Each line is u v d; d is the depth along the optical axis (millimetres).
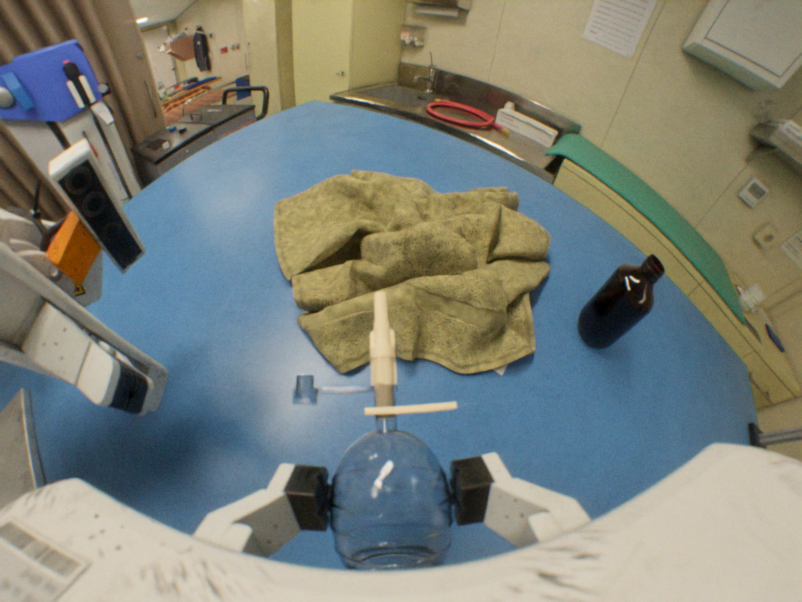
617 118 682
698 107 382
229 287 293
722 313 433
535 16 567
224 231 343
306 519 63
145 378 78
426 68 1084
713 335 316
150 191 414
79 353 51
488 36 772
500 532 57
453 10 701
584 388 254
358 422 229
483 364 257
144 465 168
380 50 984
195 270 303
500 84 948
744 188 385
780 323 385
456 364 254
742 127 297
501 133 858
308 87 1174
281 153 468
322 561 155
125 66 458
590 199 663
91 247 89
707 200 549
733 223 487
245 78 1567
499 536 173
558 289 328
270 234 341
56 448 136
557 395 250
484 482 63
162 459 178
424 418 235
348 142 497
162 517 144
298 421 224
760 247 418
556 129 929
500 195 338
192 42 1941
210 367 240
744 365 275
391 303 241
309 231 340
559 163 790
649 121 576
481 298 235
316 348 263
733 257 544
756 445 163
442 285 245
